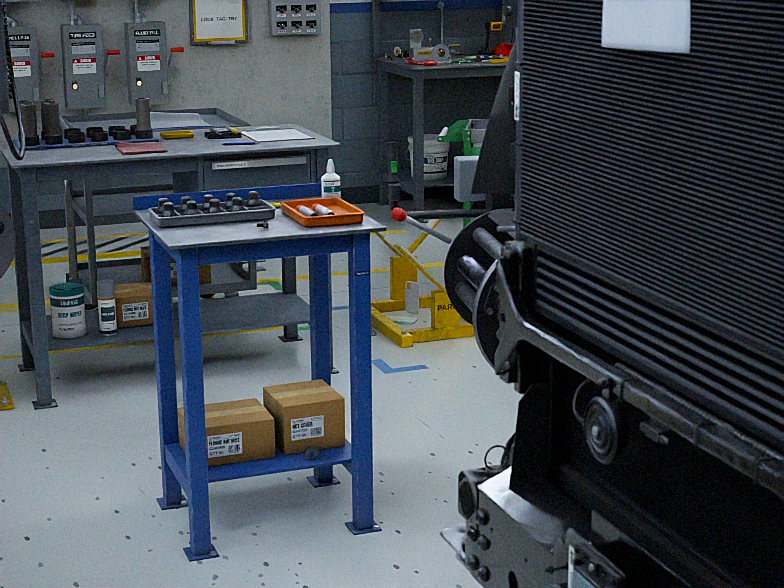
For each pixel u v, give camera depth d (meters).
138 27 7.942
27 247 5.006
